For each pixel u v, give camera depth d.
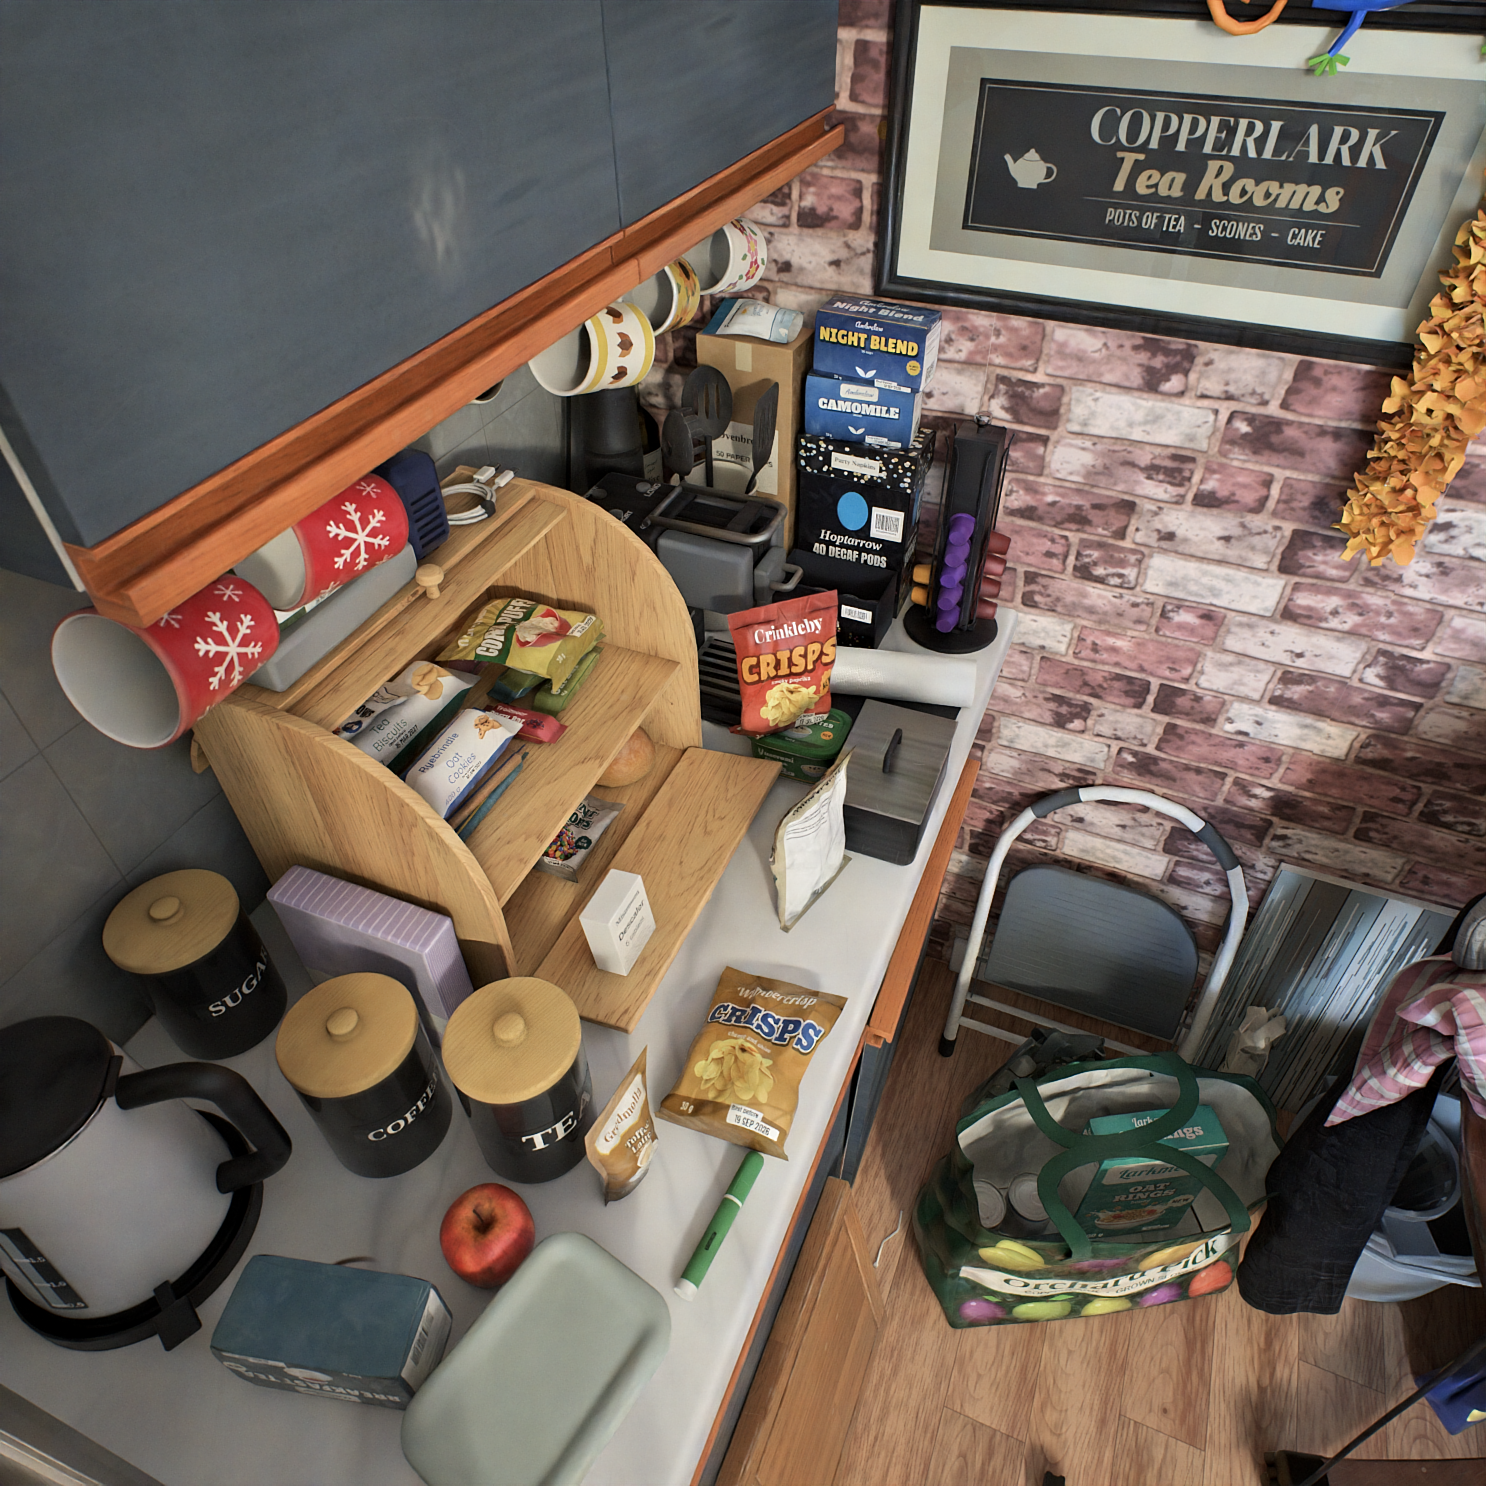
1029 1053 1.589
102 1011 0.907
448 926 0.840
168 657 0.550
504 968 0.891
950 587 1.306
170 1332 0.725
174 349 0.461
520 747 0.993
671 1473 0.697
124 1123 0.691
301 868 0.881
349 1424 0.718
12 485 0.435
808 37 1.012
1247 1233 1.643
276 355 0.514
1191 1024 1.669
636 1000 0.925
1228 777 1.488
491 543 0.983
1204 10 0.941
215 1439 0.712
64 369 0.417
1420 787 1.377
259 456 0.518
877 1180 1.708
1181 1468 1.411
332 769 0.788
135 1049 0.936
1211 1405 1.466
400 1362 0.678
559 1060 0.759
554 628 1.054
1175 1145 1.449
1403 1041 1.082
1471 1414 1.408
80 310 0.417
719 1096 0.855
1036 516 1.345
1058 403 1.240
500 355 0.663
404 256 0.578
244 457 0.512
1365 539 1.137
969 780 1.499
